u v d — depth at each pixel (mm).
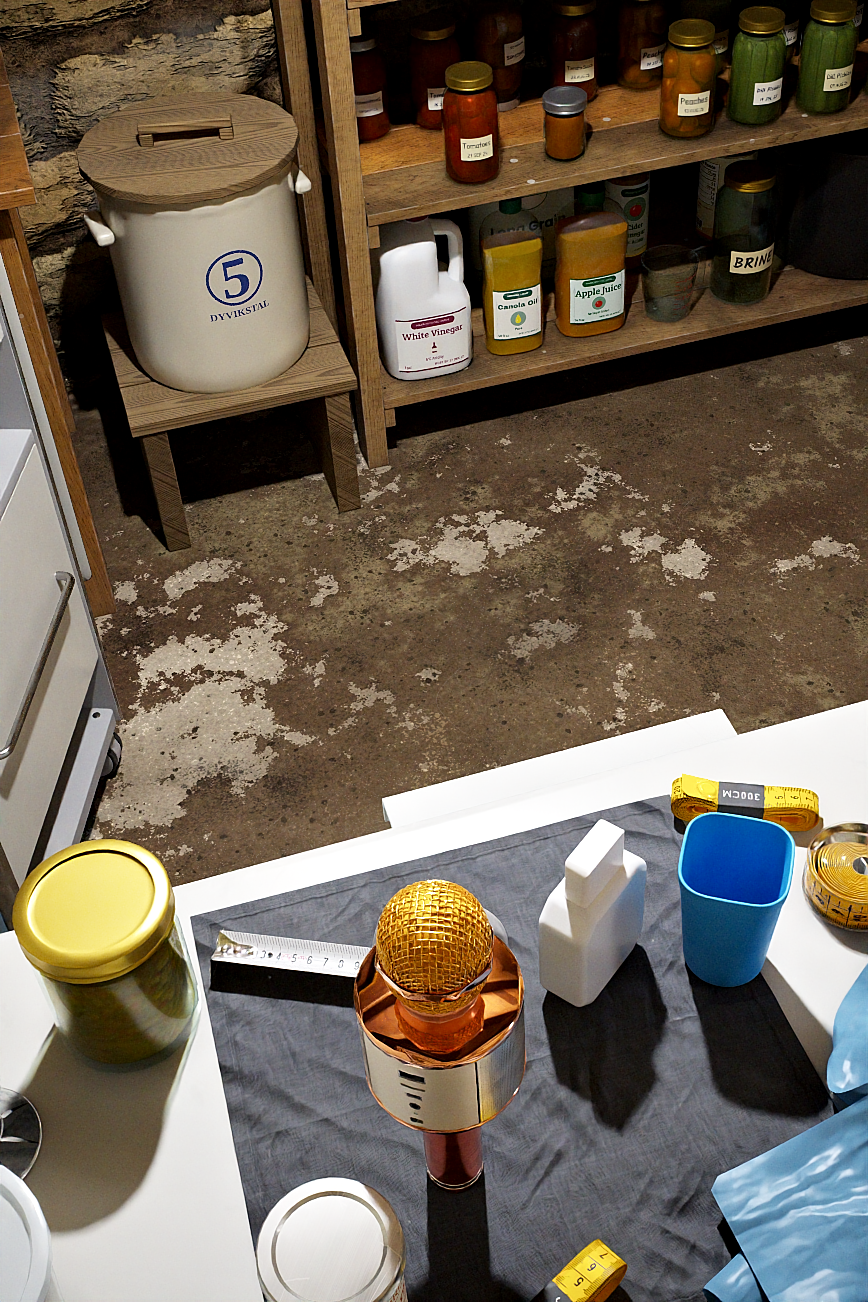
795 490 2614
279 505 2658
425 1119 738
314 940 970
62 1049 924
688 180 3045
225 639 2423
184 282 2286
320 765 2223
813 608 2404
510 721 2266
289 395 2434
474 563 2522
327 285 2825
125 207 2218
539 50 2777
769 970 938
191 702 2328
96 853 882
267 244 2298
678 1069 893
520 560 2522
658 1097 880
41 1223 700
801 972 936
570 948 872
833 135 2679
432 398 2654
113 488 2716
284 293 2377
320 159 2768
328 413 2486
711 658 2337
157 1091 901
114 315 2621
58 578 1915
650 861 1001
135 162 2242
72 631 1982
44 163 2641
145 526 2636
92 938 840
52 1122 890
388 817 1062
